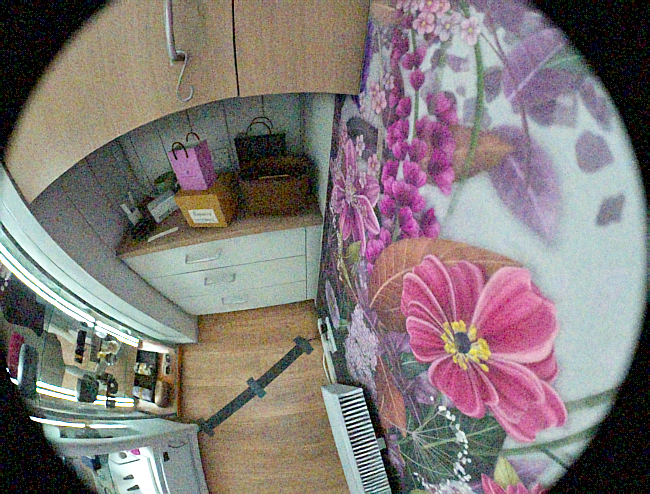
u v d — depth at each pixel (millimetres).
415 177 158
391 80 140
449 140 107
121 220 476
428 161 136
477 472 57
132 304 489
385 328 267
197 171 393
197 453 489
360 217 304
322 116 393
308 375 889
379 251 259
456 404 116
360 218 305
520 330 70
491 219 90
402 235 199
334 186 410
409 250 190
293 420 732
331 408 389
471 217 107
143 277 580
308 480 511
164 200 512
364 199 277
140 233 470
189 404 697
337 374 752
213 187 446
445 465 101
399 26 88
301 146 706
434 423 141
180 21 69
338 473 542
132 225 524
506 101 51
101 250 368
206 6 65
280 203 528
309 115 518
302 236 628
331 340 711
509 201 74
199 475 393
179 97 144
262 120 578
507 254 81
